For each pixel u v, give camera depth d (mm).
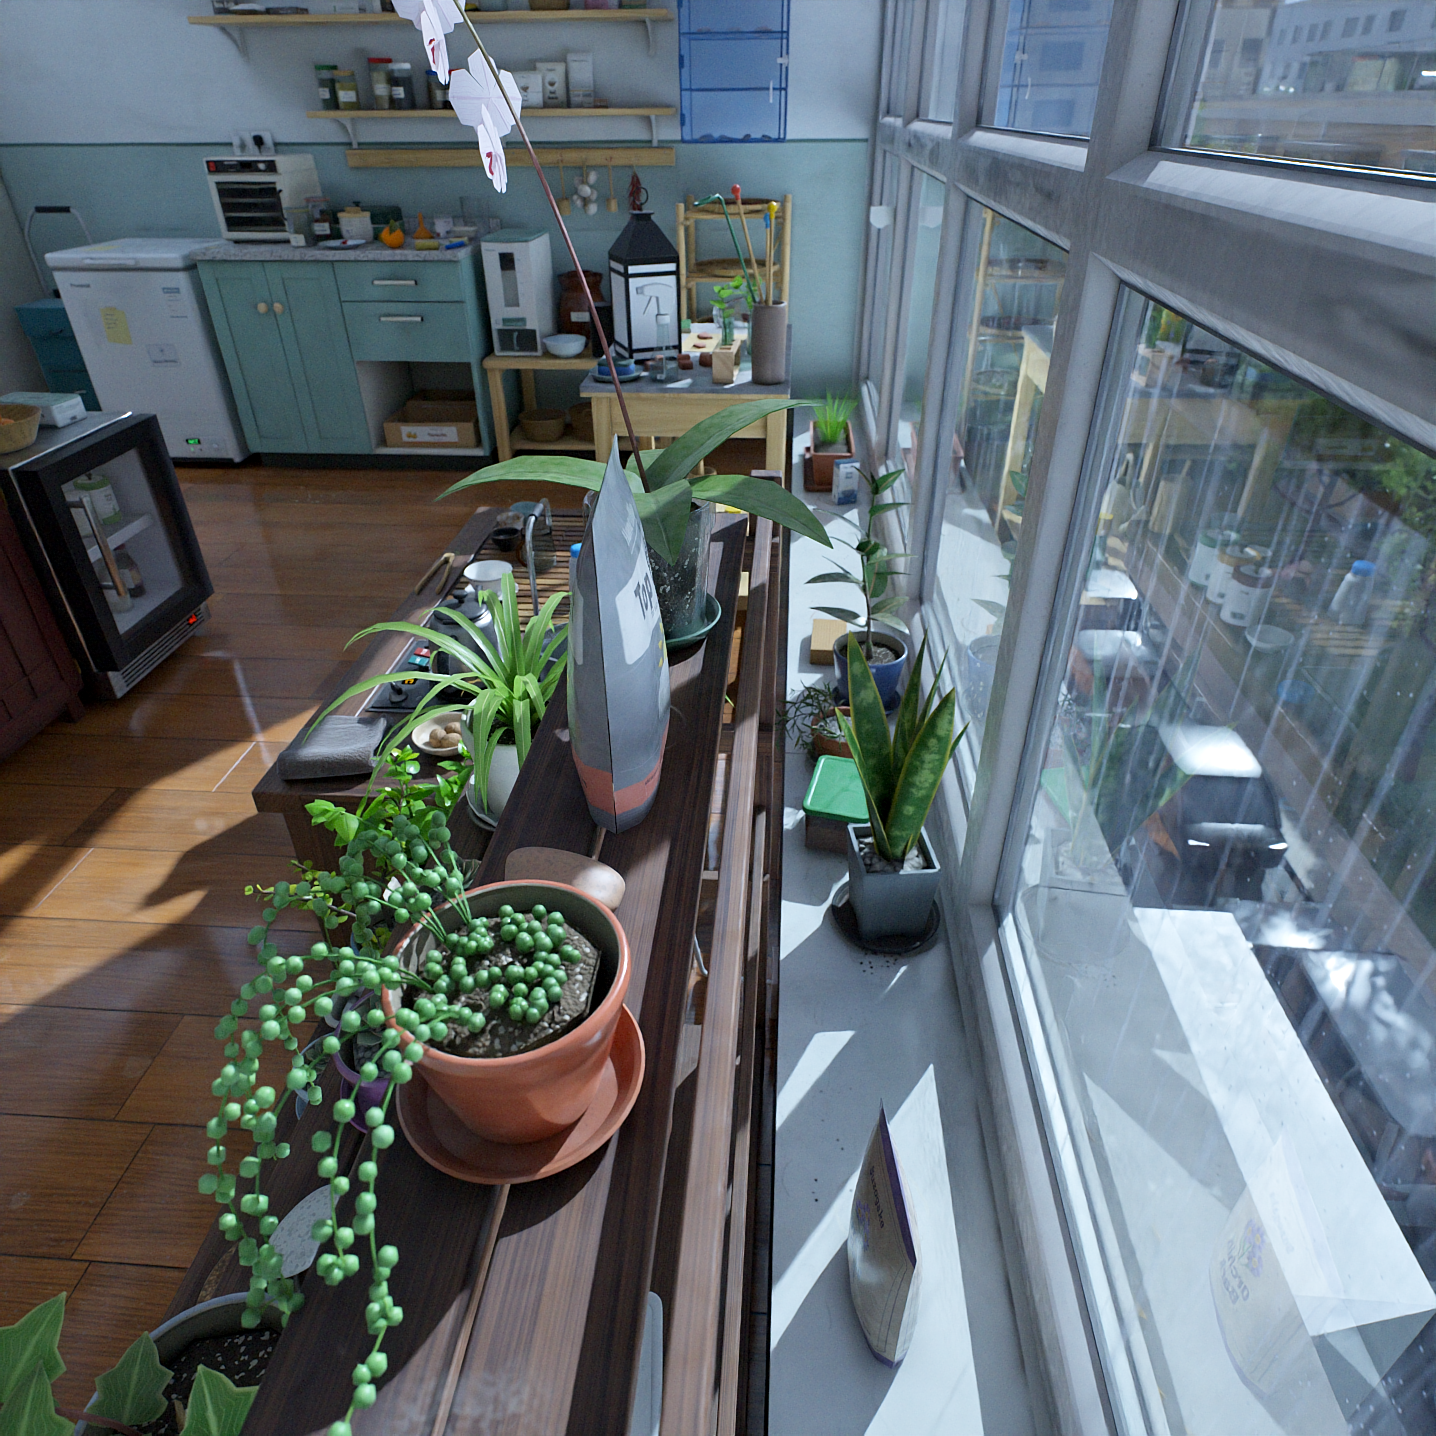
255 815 2071
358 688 832
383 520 3547
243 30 3680
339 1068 636
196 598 2679
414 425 3930
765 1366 1157
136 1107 1468
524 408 4394
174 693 2508
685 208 3892
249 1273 586
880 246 3847
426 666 1629
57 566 2241
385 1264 294
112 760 2252
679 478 713
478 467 4025
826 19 3517
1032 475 1149
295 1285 580
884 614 1936
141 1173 1377
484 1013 370
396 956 382
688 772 620
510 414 4236
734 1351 672
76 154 3963
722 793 2123
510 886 417
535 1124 378
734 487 681
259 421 3924
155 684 2548
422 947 400
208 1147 1410
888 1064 1312
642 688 532
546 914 413
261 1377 456
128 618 2544
